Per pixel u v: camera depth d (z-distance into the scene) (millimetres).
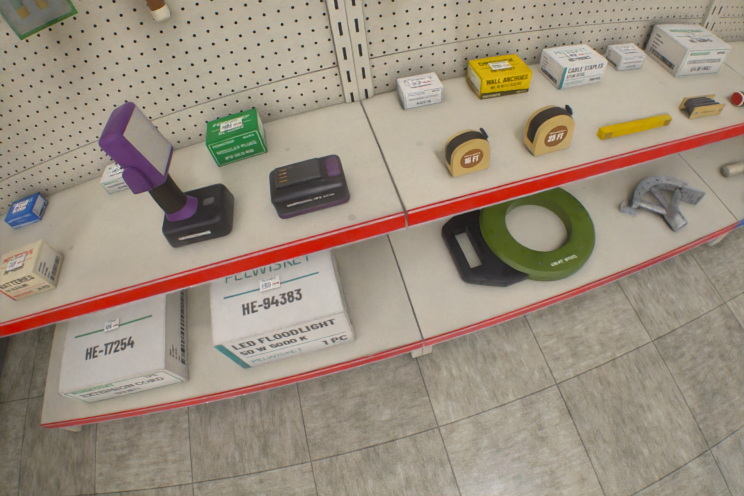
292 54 636
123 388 714
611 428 734
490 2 640
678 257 961
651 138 611
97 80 554
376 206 575
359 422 816
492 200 592
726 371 753
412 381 861
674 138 607
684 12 729
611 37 758
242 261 549
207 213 546
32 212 628
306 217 576
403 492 717
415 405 827
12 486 725
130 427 833
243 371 771
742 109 647
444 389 842
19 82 499
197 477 758
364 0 589
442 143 644
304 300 684
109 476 757
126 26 504
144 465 775
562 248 827
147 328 741
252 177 642
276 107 716
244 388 745
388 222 567
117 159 411
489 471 723
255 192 620
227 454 789
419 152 636
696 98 632
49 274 534
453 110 696
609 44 774
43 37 463
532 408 790
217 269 548
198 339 824
